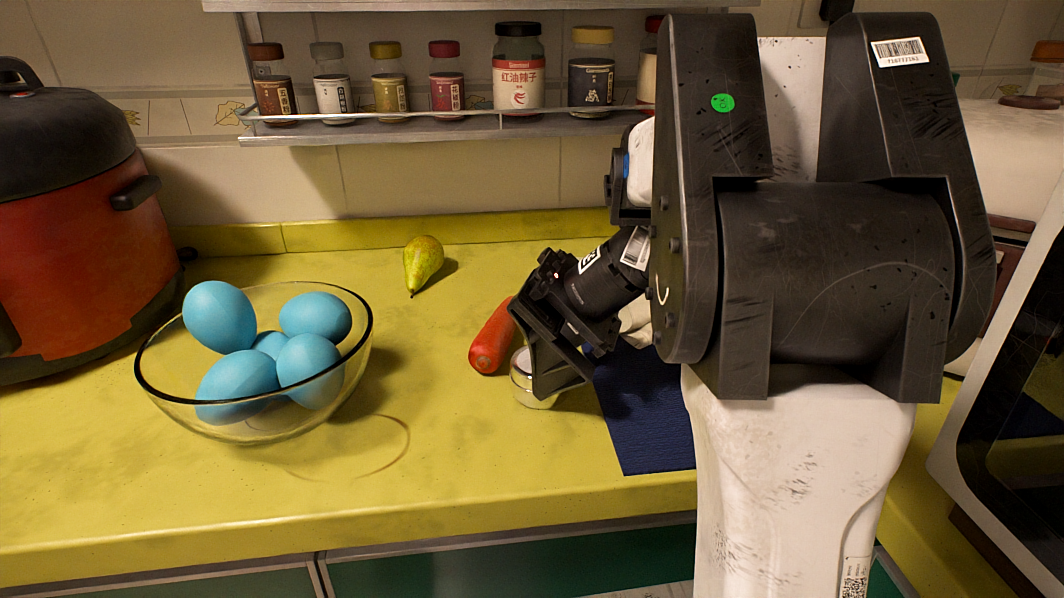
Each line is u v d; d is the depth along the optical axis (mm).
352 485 500
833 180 212
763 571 189
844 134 205
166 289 715
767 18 831
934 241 169
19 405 593
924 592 452
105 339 642
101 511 478
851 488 182
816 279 169
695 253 170
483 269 854
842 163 206
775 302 171
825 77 220
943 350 171
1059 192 336
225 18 748
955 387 614
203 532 465
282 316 573
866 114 190
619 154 422
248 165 842
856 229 171
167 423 569
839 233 170
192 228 863
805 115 223
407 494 491
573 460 524
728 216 174
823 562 186
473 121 787
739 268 169
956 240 170
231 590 537
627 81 850
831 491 182
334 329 564
